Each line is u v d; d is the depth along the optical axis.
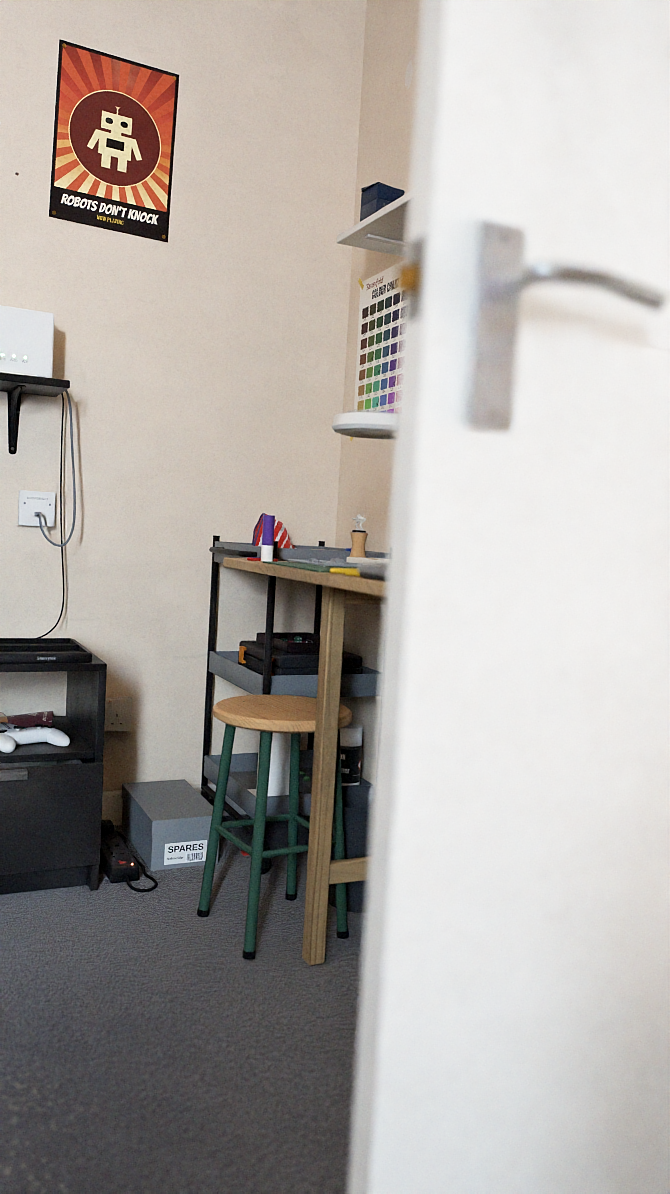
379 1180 0.717
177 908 1.944
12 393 2.233
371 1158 0.713
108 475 2.371
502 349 0.688
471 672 0.710
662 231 0.751
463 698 0.709
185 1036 1.462
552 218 0.704
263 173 2.473
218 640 2.538
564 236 0.710
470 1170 0.754
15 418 2.252
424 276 0.668
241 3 2.406
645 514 0.771
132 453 2.392
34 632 2.328
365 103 2.546
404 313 0.693
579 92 0.704
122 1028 1.475
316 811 1.700
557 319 0.714
